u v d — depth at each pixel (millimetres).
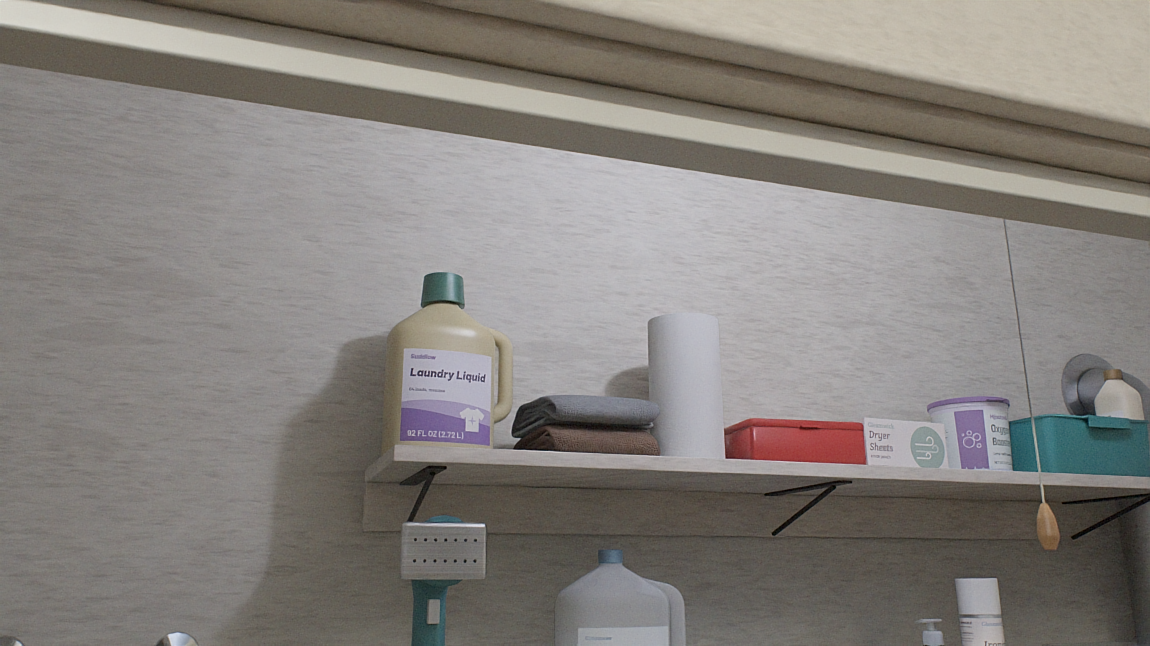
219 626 1258
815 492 1560
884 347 1757
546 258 1565
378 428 1398
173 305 1343
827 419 1673
